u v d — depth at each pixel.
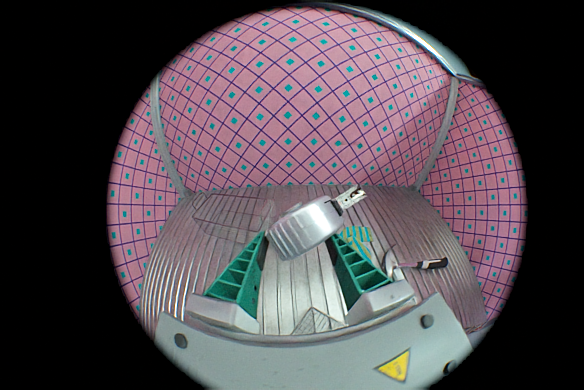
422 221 0.499
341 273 0.074
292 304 0.249
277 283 0.291
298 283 0.290
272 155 0.483
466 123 0.233
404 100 0.334
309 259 0.343
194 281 0.226
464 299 0.186
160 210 0.306
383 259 0.337
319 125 0.421
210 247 0.320
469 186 0.335
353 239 0.376
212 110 0.277
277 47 0.162
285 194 0.549
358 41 0.148
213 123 0.317
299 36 0.134
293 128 0.416
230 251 0.326
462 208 0.393
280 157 0.497
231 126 0.352
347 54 0.205
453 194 0.449
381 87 0.304
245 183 0.555
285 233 0.074
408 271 0.319
